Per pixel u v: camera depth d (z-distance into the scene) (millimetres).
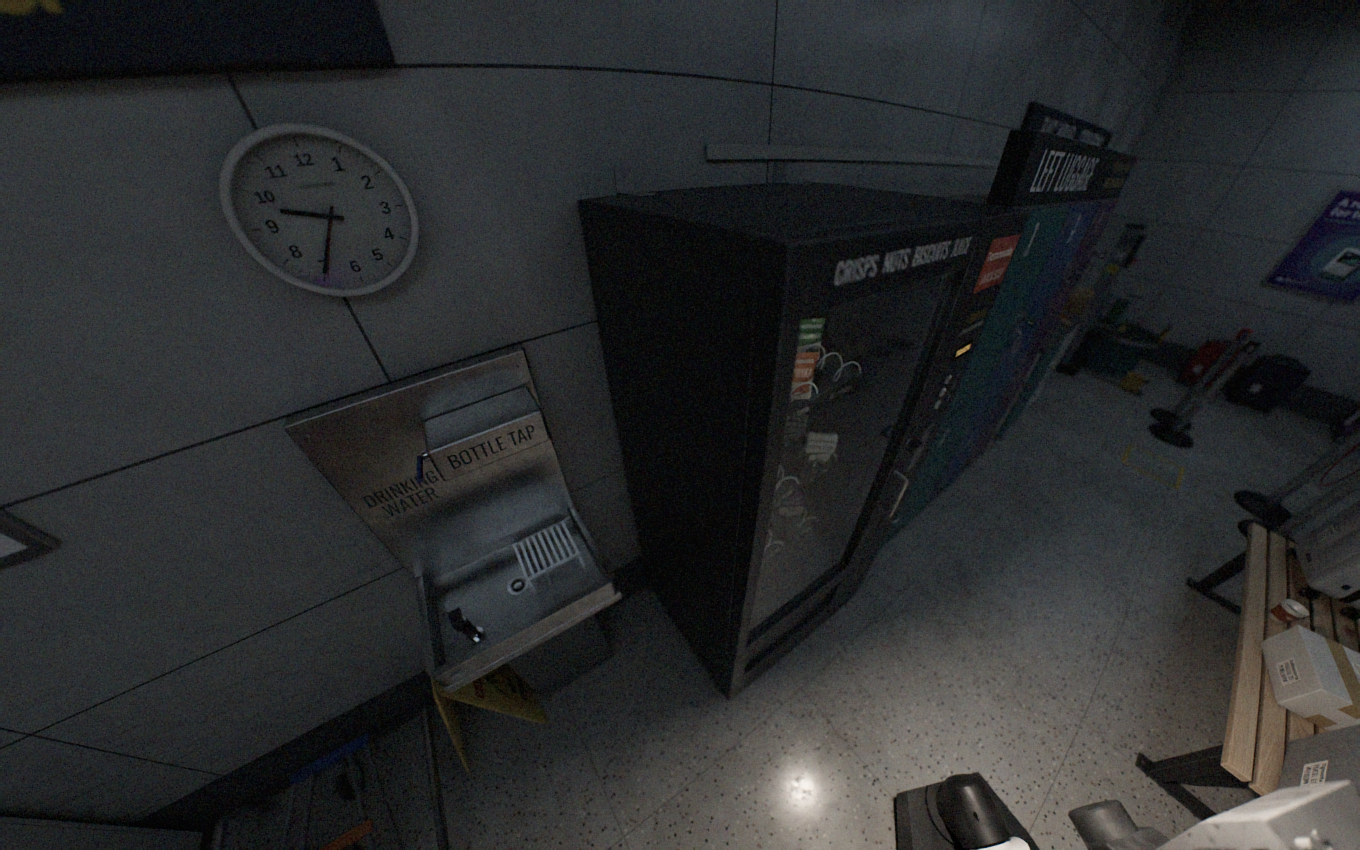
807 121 1119
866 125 1258
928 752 1360
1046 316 1738
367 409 802
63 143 418
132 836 931
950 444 1760
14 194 412
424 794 1278
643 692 1594
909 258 566
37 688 675
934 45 1234
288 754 1192
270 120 529
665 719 1507
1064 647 1627
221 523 762
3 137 386
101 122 429
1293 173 2638
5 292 444
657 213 609
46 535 585
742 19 855
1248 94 2675
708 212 601
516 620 1076
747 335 537
